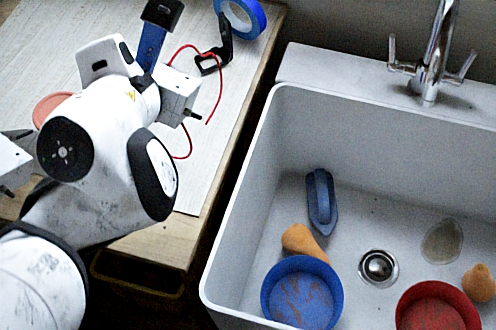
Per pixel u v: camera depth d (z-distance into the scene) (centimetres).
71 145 64.6
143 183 69.2
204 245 126.2
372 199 143.8
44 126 65.8
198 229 103.7
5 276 47.2
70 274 51.9
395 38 115.6
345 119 128.6
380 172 138.9
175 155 112.2
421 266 133.9
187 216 105.1
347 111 126.5
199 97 120.4
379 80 126.4
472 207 139.2
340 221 140.3
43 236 53.7
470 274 124.9
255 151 118.0
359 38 139.4
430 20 129.4
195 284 128.9
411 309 127.9
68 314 49.8
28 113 117.6
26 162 96.0
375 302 129.0
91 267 152.4
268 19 133.6
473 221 140.6
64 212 71.0
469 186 133.8
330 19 137.2
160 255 100.8
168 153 74.5
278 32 133.1
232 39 129.9
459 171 131.0
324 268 129.5
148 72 79.6
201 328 154.5
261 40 129.8
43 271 49.5
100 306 172.0
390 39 116.0
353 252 135.7
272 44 129.7
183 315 167.6
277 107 129.1
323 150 138.7
